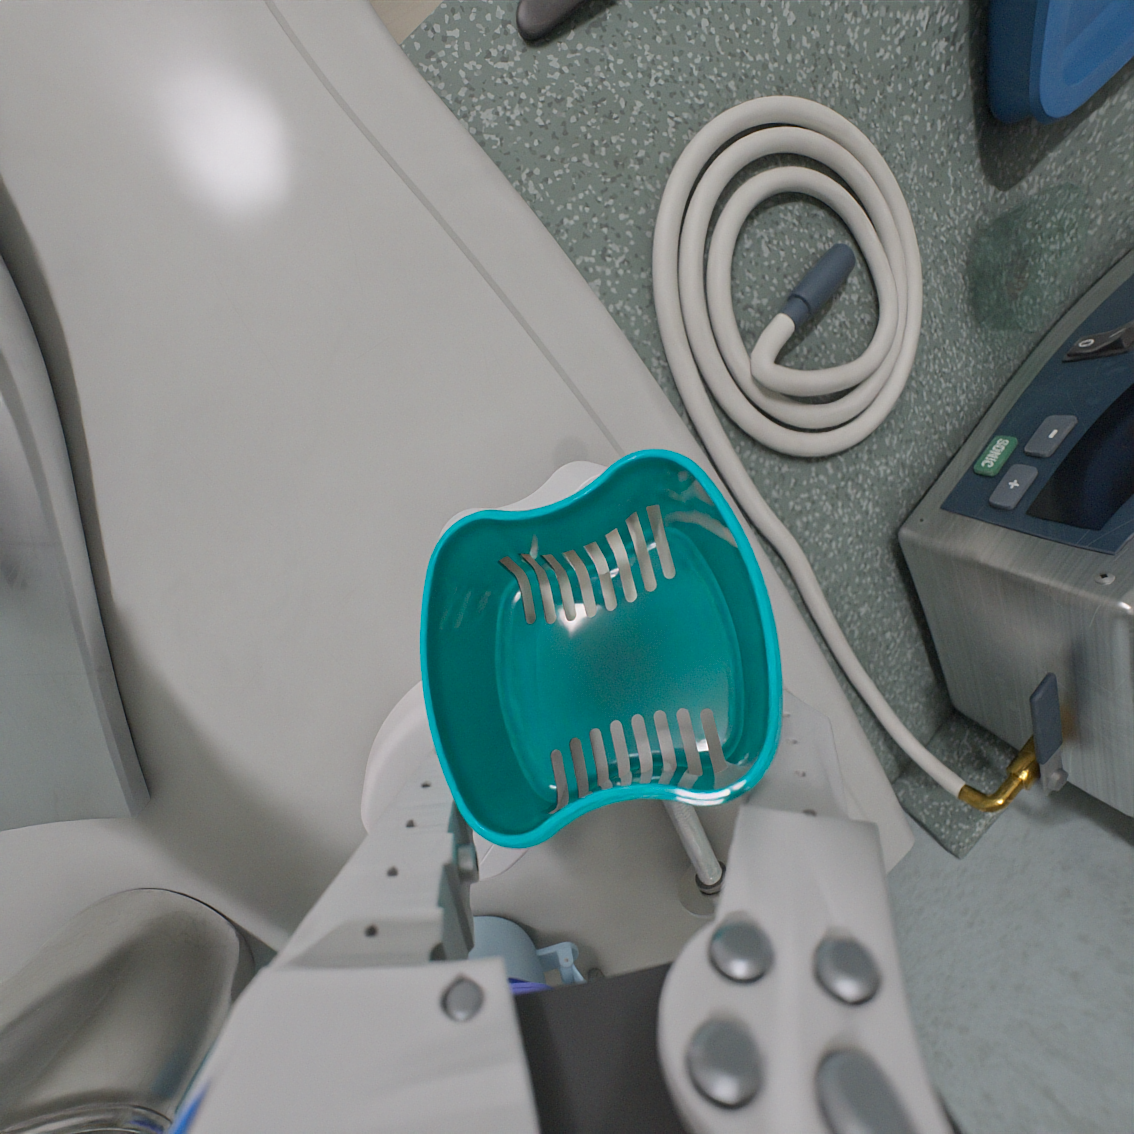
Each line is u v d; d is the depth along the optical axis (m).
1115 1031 0.210
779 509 0.246
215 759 0.130
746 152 0.179
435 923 0.052
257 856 0.143
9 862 0.122
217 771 0.131
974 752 0.311
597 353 0.126
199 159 0.087
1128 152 0.238
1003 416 0.236
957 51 0.196
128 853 0.130
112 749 0.111
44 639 0.098
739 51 0.173
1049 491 0.186
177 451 0.105
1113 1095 0.204
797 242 0.207
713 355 0.203
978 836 0.277
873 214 0.205
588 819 0.171
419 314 0.112
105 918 0.124
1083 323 0.229
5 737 0.102
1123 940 0.222
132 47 0.081
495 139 0.165
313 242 0.100
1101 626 0.150
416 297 0.111
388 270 0.107
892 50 0.188
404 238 0.106
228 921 0.147
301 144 0.092
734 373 0.212
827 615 0.261
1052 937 0.235
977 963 0.248
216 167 0.088
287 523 0.118
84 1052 0.102
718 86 0.176
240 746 0.131
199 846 0.136
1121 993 0.214
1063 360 0.222
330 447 0.116
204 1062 0.117
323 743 0.138
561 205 0.180
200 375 0.101
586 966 0.199
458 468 0.126
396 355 0.114
